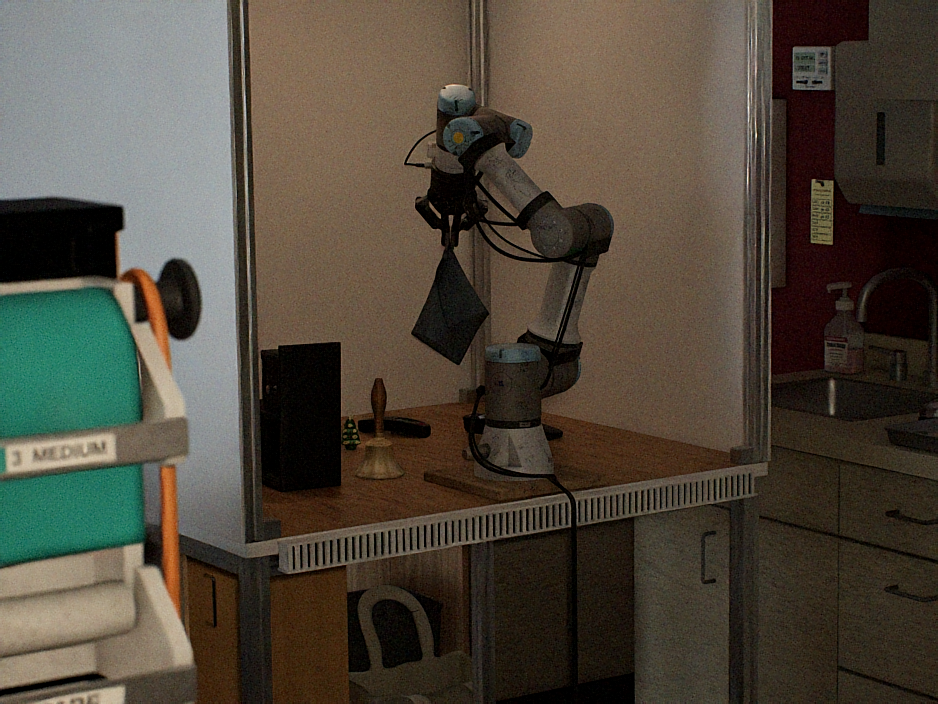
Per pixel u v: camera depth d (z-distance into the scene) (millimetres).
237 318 3234
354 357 4334
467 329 4031
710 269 3910
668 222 3992
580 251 3642
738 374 3875
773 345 5241
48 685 1389
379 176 4322
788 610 4324
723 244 3876
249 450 3270
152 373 1299
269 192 4192
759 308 3785
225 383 3275
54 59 3652
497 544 5459
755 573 3858
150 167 3408
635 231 4070
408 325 4395
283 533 3343
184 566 4450
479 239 4430
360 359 4342
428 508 3500
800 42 5074
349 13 4246
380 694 4863
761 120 3752
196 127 3276
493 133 3646
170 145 3348
